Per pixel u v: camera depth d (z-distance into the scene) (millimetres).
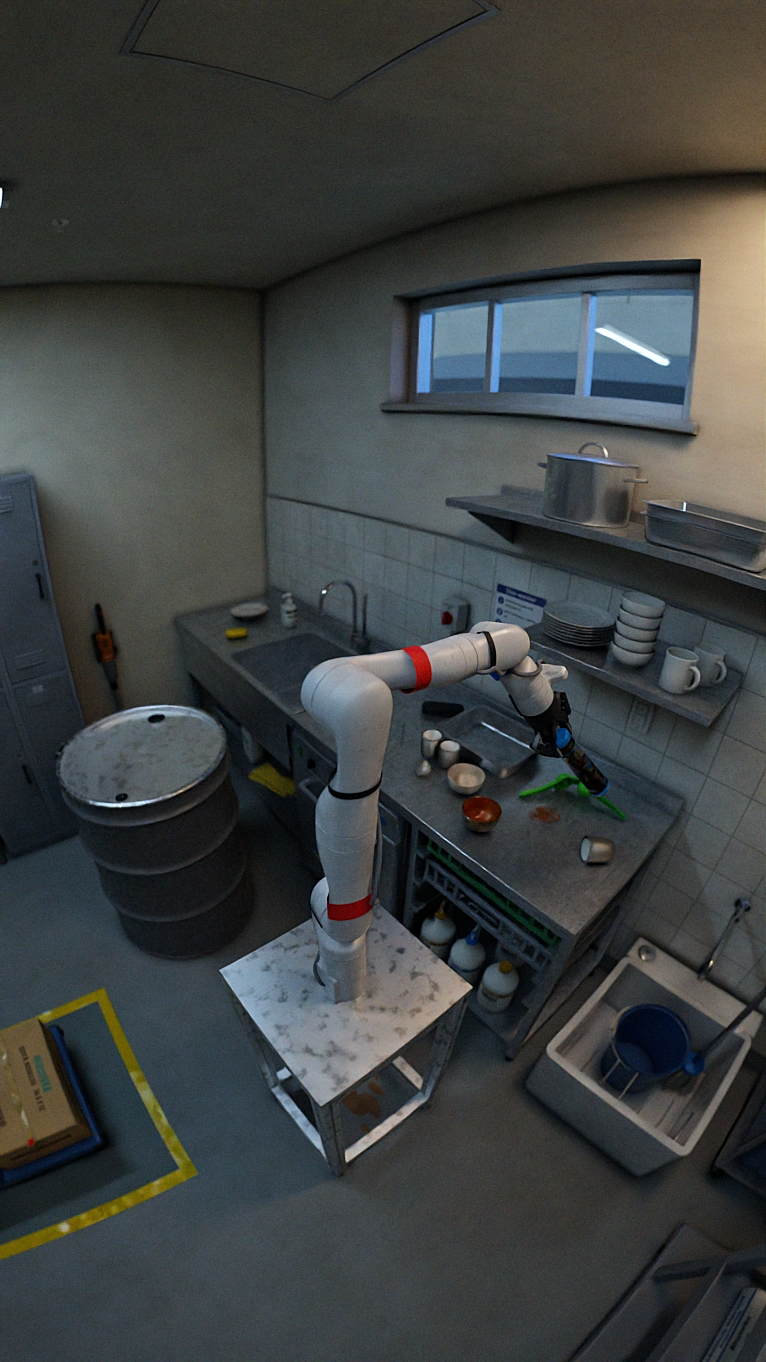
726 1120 1170
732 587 1161
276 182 1115
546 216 1161
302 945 1071
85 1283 699
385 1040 872
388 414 1952
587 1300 730
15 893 2009
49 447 2039
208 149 877
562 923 1105
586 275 1243
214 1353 597
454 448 1754
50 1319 567
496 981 1518
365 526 2261
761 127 518
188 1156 1153
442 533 1927
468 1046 1571
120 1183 1022
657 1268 705
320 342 2132
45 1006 1544
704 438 1098
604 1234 913
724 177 755
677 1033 1336
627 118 647
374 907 1178
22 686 1979
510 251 1300
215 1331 657
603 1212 980
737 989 1351
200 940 1837
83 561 2366
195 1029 1578
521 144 852
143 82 551
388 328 1798
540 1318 703
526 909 1182
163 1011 1625
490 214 1289
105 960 1786
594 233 1084
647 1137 1003
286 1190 1093
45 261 1428
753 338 904
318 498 2495
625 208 985
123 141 759
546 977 1245
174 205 1190
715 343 981
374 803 710
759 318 871
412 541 2056
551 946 1236
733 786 1276
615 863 1270
